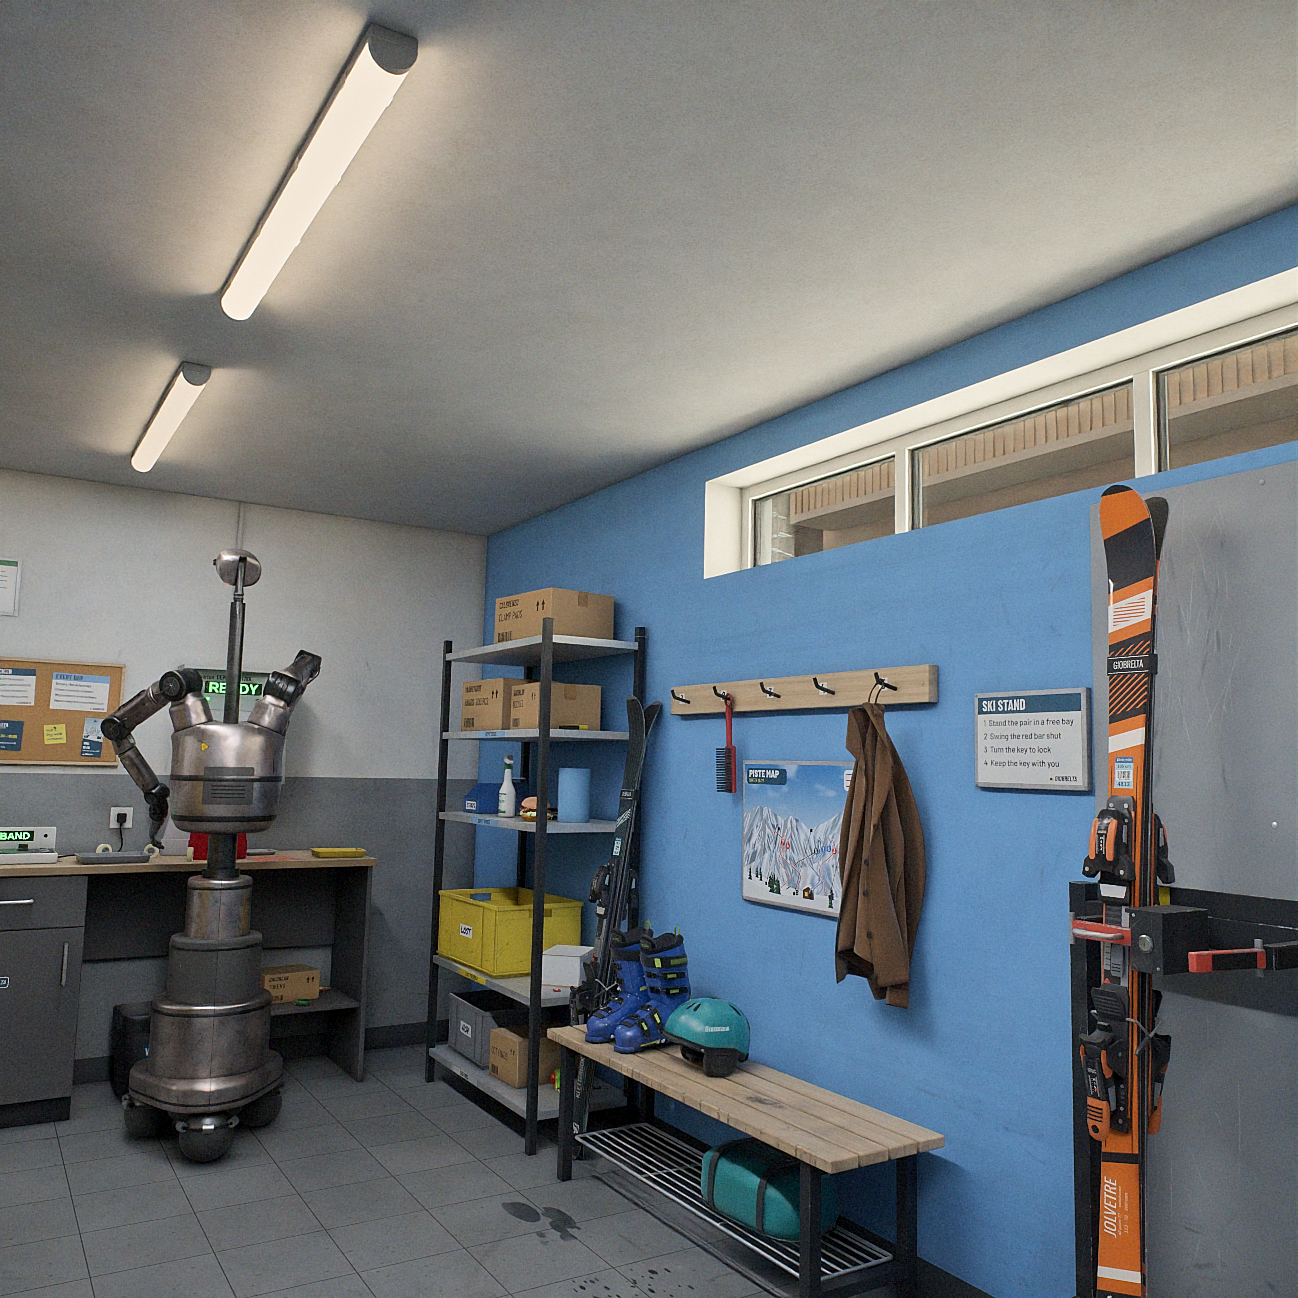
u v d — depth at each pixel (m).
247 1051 3.734
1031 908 2.580
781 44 1.729
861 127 1.947
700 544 3.891
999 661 2.715
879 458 3.387
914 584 2.983
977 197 2.174
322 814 5.008
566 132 1.983
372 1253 2.960
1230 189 2.123
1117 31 1.681
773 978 3.366
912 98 1.859
